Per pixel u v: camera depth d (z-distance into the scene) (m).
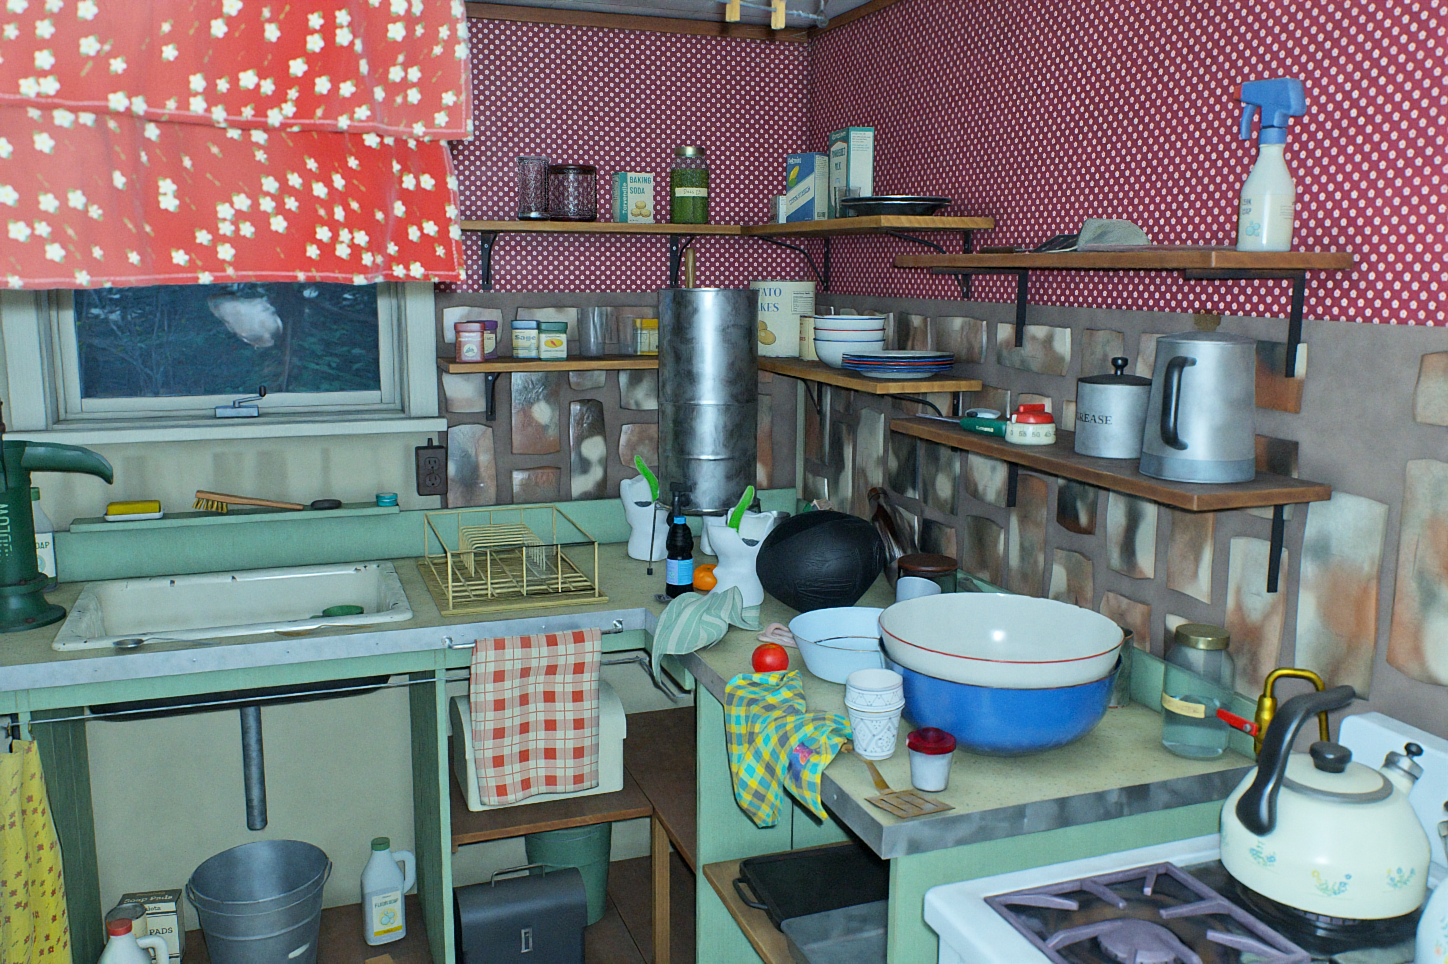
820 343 2.527
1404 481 1.460
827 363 2.545
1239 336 1.561
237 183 1.090
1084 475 1.675
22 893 2.059
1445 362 1.395
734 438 2.561
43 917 2.107
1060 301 2.084
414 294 2.734
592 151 2.833
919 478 2.569
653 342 2.865
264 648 2.178
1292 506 1.620
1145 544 1.895
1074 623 1.844
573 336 2.877
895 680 1.700
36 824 2.070
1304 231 1.586
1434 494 1.418
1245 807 1.268
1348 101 1.511
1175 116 1.798
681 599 2.295
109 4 0.954
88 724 2.661
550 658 2.300
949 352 2.394
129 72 0.967
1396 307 1.462
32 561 2.282
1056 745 1.646
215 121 1.016
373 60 1.102
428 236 1.211
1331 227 1.545
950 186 2.399
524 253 2.818
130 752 2.700
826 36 2.886
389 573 2.621
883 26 2.621
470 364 2.602
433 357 2.771
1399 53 1.440
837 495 2.942
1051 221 2.096
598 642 2.335
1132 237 1.785
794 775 1.697
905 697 1.690
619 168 2.862
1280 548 1.637
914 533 2.591
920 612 1.889
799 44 2.963
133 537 2.607
